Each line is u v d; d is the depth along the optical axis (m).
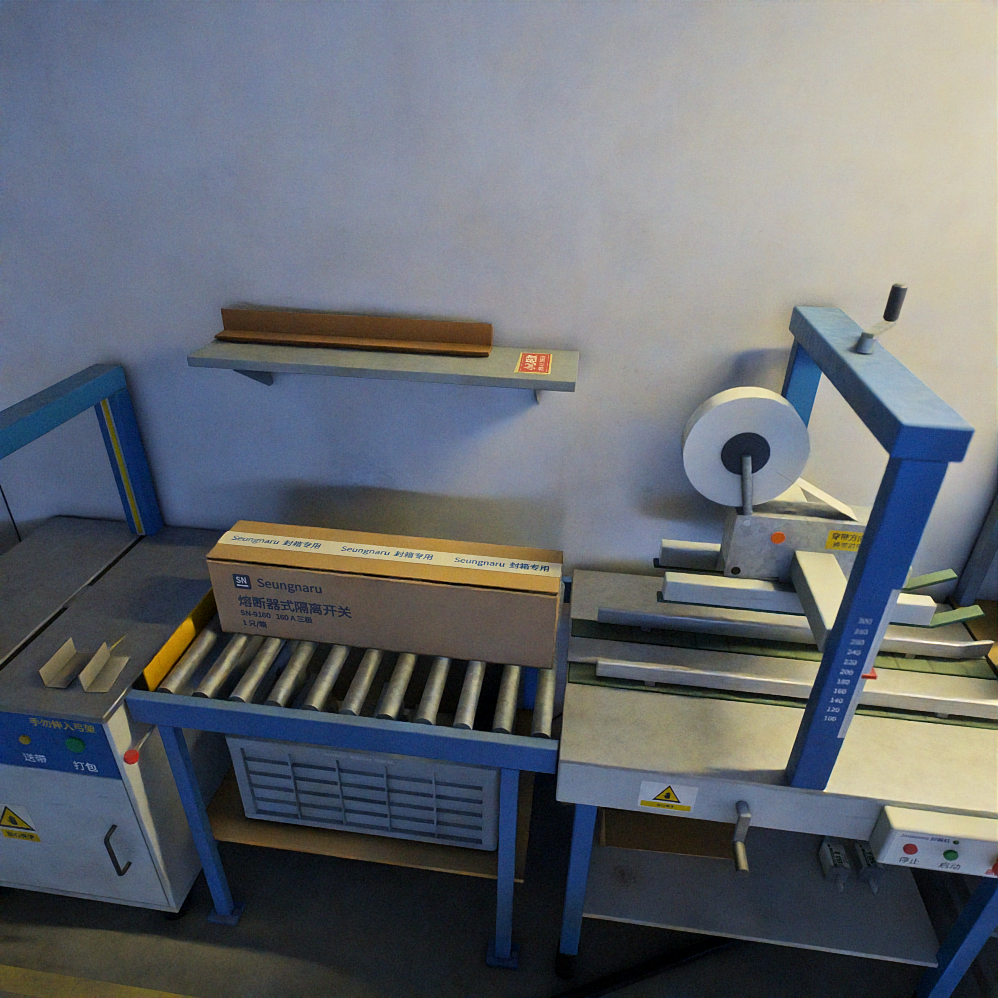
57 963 1.636
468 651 1.456
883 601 1.004
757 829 1.717
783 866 1.634
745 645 1.529
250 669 1.432
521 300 1.488
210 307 1.589
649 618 1.540
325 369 1.411
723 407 1.177
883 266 1.363
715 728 1.325
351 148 1.385
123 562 1.748
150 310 1.612
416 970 1.640
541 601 1.364
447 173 1.384
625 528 1.732
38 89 1.407
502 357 1.475
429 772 1.491
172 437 1.775
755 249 1.378
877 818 1.223
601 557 1.784
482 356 1.473
